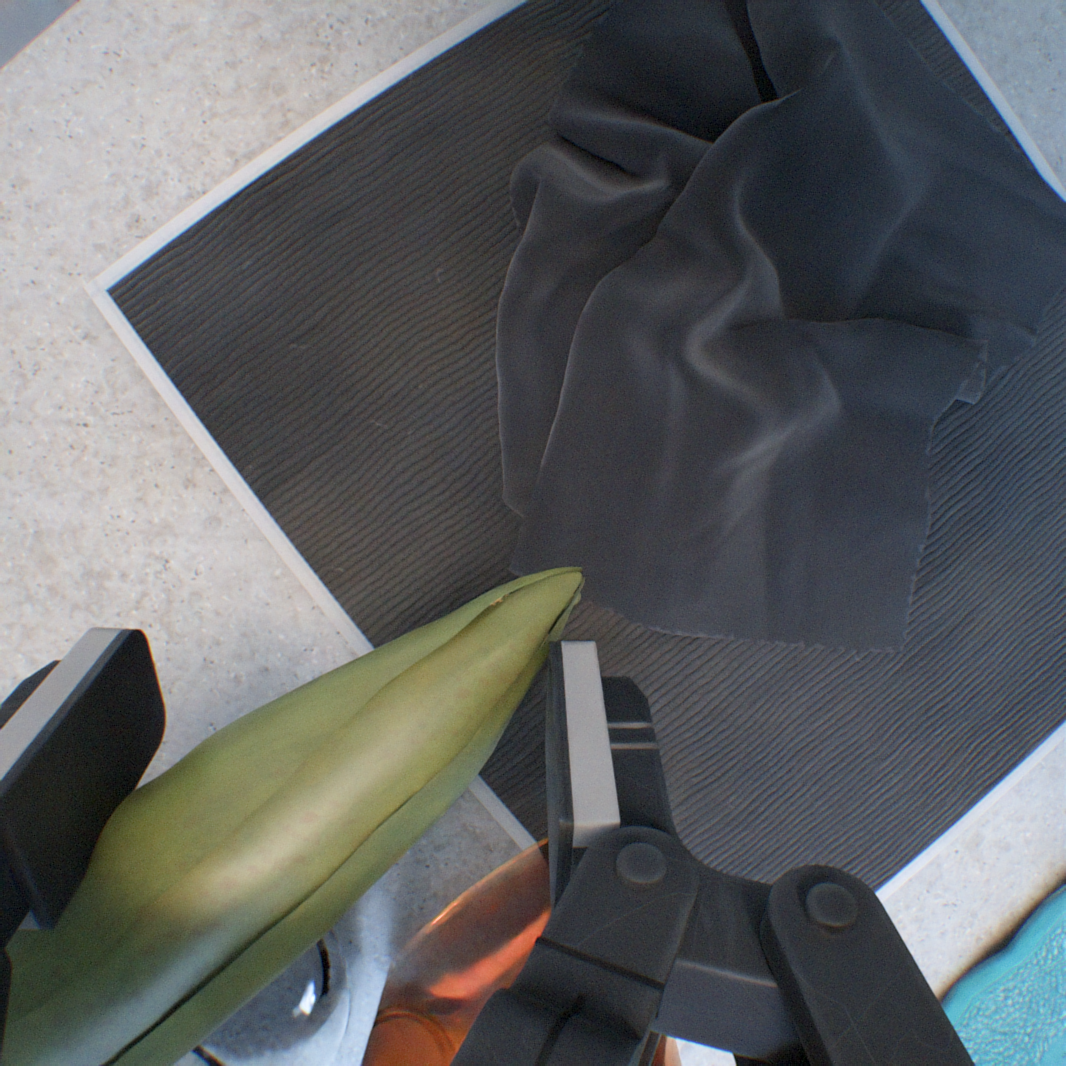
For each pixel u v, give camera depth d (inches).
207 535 8.90
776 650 9.68
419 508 9.08
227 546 8.93
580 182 8.74
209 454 8.75
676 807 9.57
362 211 8.90
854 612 9.75
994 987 10.10
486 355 9.13
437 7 9.06
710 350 8.77
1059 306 10.10
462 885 9.39
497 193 9.10
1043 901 10.35
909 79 9.52
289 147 8.76
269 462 8.85
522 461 8.99
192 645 8.90
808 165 8.62
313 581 8.94
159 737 4.41
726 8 9.34
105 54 8.56
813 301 9.36
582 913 2.67
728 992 2.71
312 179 8.81
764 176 8.48
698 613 9.33
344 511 8.97
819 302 9.36
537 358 9.04
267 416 8.83
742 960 2.72
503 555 9.22
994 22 10.03
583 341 8.76
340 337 8.91
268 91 8.83
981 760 10.12
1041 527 10.14
